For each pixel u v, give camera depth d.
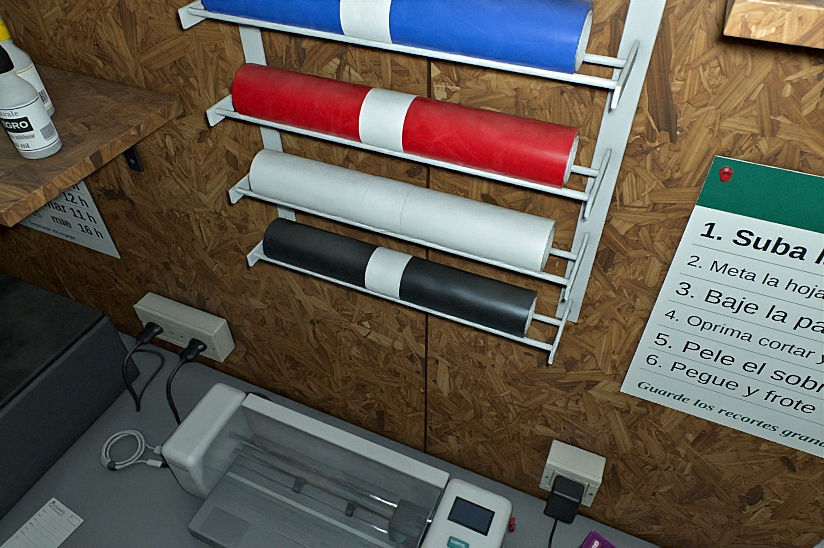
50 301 0.990
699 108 0.449
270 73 0.517
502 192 0.576
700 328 0.577
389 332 0.807
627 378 0.665
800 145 0.436
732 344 0.574
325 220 0.712
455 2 0.397
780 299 0.520
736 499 0.730
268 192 0.592
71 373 0.940
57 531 0.888
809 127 0.426
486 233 0.513
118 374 1.038
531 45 0.386
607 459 0.788
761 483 0.693
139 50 0.656
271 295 0.870
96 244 0.982
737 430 0.653
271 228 0.653
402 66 0.532
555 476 0.792
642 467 0.767
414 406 0.906
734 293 0.536
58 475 0.955
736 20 0.272
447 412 0.877
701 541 0.821
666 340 0.605
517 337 0.585
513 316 0.566
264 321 0.928
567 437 0.793
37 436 0.913
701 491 0.749
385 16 0.416
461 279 0.589
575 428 0.773
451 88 0.525
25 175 0.557
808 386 0.568
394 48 0.433
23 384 0.868
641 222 0.533
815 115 0.419
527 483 0.914
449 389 0.836
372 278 0.614
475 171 0.475
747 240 0.497
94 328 0.963
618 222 0.543
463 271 0.601
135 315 1.112
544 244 0.497
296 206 0.595
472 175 0.577
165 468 0.962
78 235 0.988
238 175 0.724
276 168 0.580
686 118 0.457
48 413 0.920
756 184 0.463
